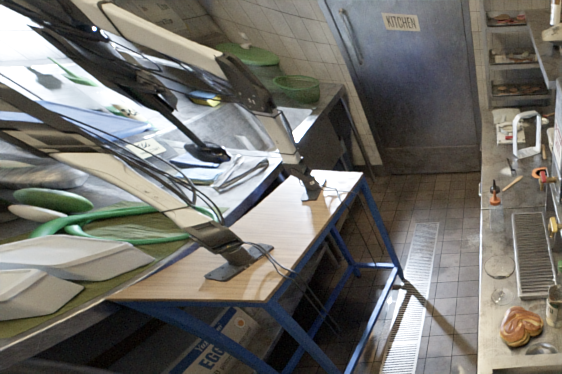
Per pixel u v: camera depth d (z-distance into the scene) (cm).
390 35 254.2
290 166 153.6
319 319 195.7
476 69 270.6
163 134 195.5
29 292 116.2
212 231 121.3
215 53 131.2
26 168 149.9
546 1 245.7
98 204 152.9
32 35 190.2
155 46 129.8
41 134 114.0
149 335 155.3
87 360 149.8
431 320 210.1
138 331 156.9
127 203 154.3
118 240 136.9
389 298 223.4
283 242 139.1
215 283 123.9
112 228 143.6
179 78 221.8
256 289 121.6
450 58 264.5
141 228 144.3
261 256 132.6
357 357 178.4
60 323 116.1
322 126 231.8
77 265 122.2
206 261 131.5
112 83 139.5
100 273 124.8
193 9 249.2
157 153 176.6
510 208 155.6
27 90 179.8
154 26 128.9
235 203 158.6
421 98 283.5
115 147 170.7
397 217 285.2
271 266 129.5
